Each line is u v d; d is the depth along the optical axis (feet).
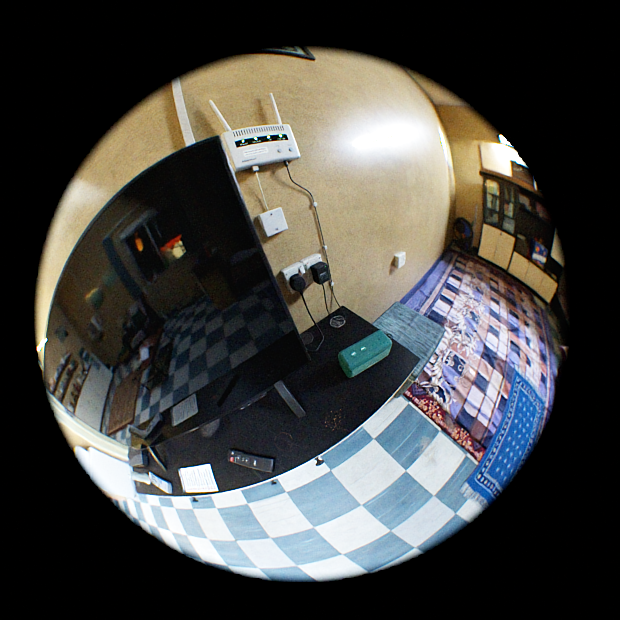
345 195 1.442
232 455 0.965
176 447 1.014
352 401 1.234
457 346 2.434
